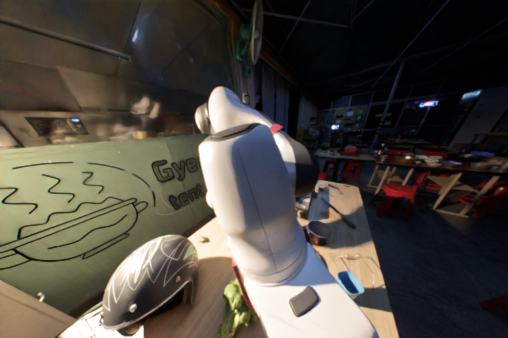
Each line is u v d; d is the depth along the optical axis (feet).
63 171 2.199
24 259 2.058
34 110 6.214
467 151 10.216
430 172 6.835
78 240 2.473
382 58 8.839
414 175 9.361
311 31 6.938
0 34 4.247
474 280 3.242
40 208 2.087
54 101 6.595
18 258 2.014
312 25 6.570
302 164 0.550
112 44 5.054
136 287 0.964
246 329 1.209
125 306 0.907
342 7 5.765
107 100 6.473
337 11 5.867
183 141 3.822
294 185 0.569
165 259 1.156
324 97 20.202
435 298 2.971
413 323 2.633
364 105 17.826
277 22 6.517
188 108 9.915
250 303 0.381
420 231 4.740
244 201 0.267
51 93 6.486
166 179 3.631
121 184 2.855
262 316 0.264
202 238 2.165
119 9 3.705
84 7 3.580
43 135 5.936
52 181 2.130
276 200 0.283
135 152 2.947
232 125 0.926
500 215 5.209
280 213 0.289
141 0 3.510
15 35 4.327
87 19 3.940
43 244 2.177
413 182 7.666
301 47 8.141
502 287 3.076
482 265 3.548
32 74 6.010
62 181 2.211
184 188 4.149
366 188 8.033
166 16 4.028
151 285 1.000
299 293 0.282
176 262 1.195
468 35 7.114
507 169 4.199
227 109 0.890
